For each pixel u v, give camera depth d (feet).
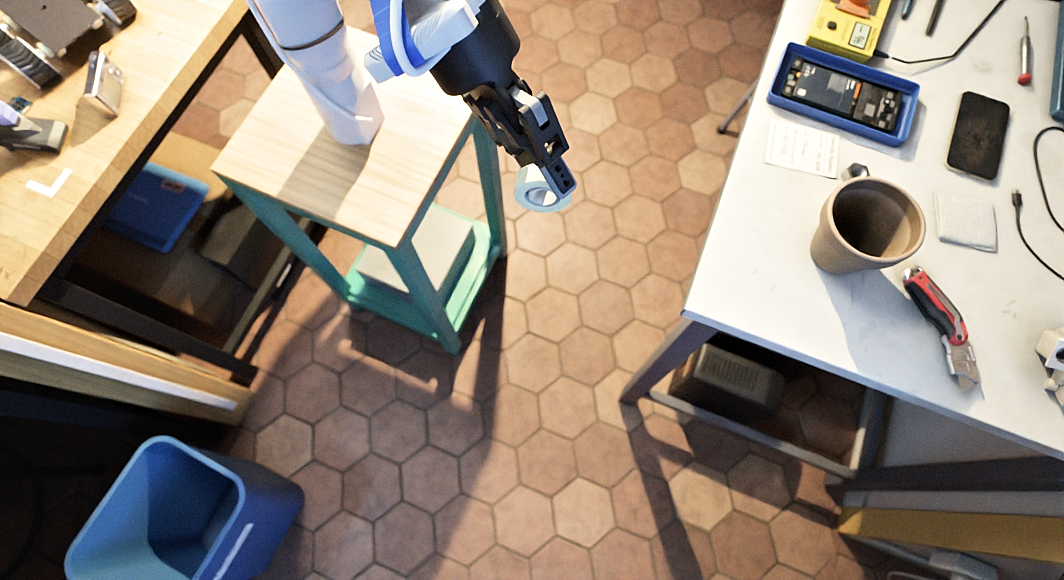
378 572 4.636
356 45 3.320
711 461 4.911
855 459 4.843
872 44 2.711
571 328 5.327
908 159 2.592
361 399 5.117
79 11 3.040
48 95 3.074
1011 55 2.787
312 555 4.692
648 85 6.267
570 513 4.778
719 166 5.909
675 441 4.970
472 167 5.929
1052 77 2.741
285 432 5.023
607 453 4.941
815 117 2.647
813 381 5.140
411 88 3.212
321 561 4.668
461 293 4.933
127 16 3.179
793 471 4.876
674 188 5.825
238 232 4.643
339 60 2.562
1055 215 2.490
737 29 6.523
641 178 5.867
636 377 4.212
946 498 3.667
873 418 4.479
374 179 3.013
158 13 3.264
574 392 5.123
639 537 4.718
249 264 4.829
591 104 6.186
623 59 6.391
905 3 2.879
